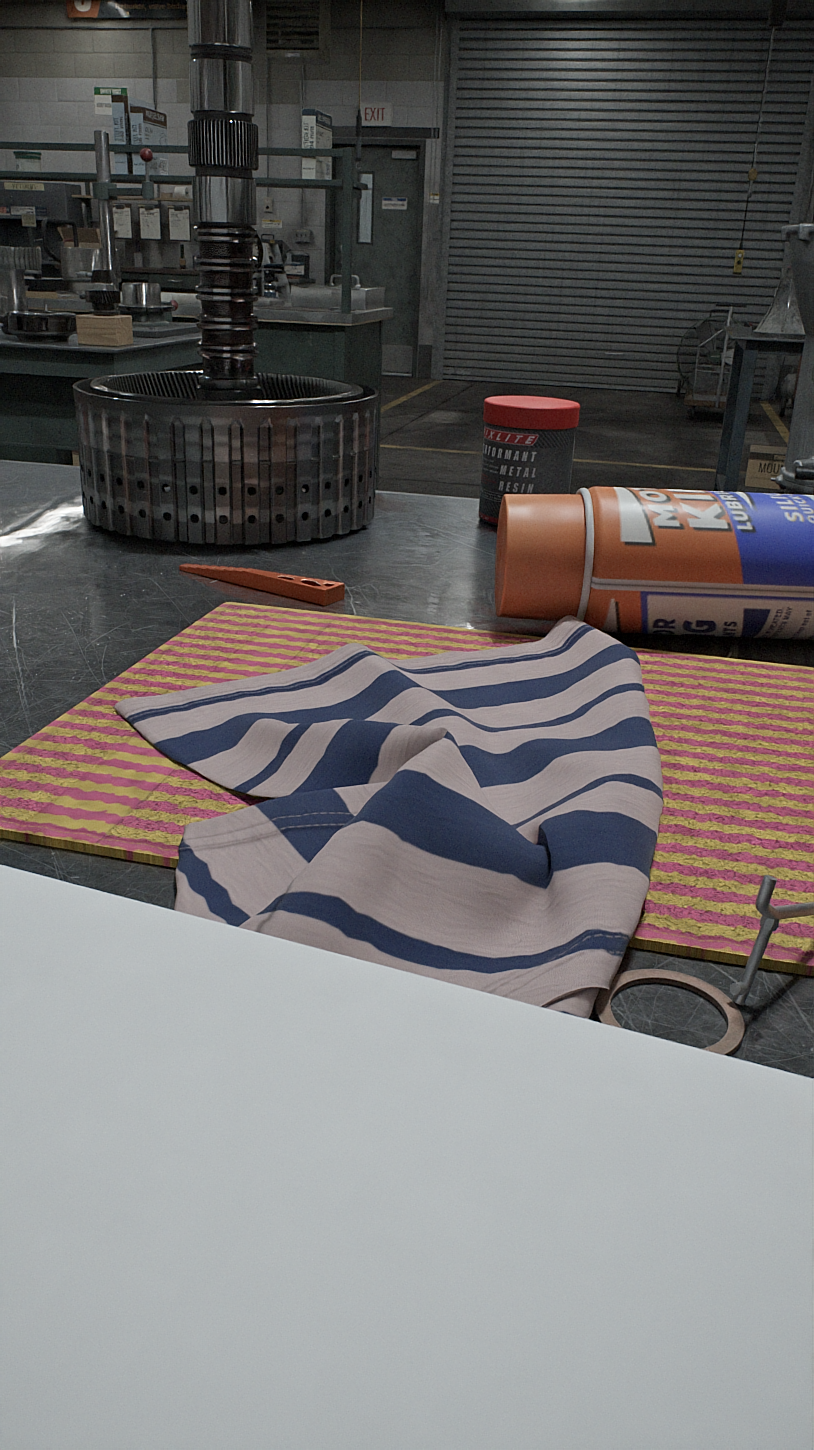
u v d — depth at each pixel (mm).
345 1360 152
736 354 4934
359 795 397
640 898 347
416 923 338
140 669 552
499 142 9887
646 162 9692
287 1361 152
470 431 7616
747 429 8237
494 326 10483
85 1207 175
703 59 9318
